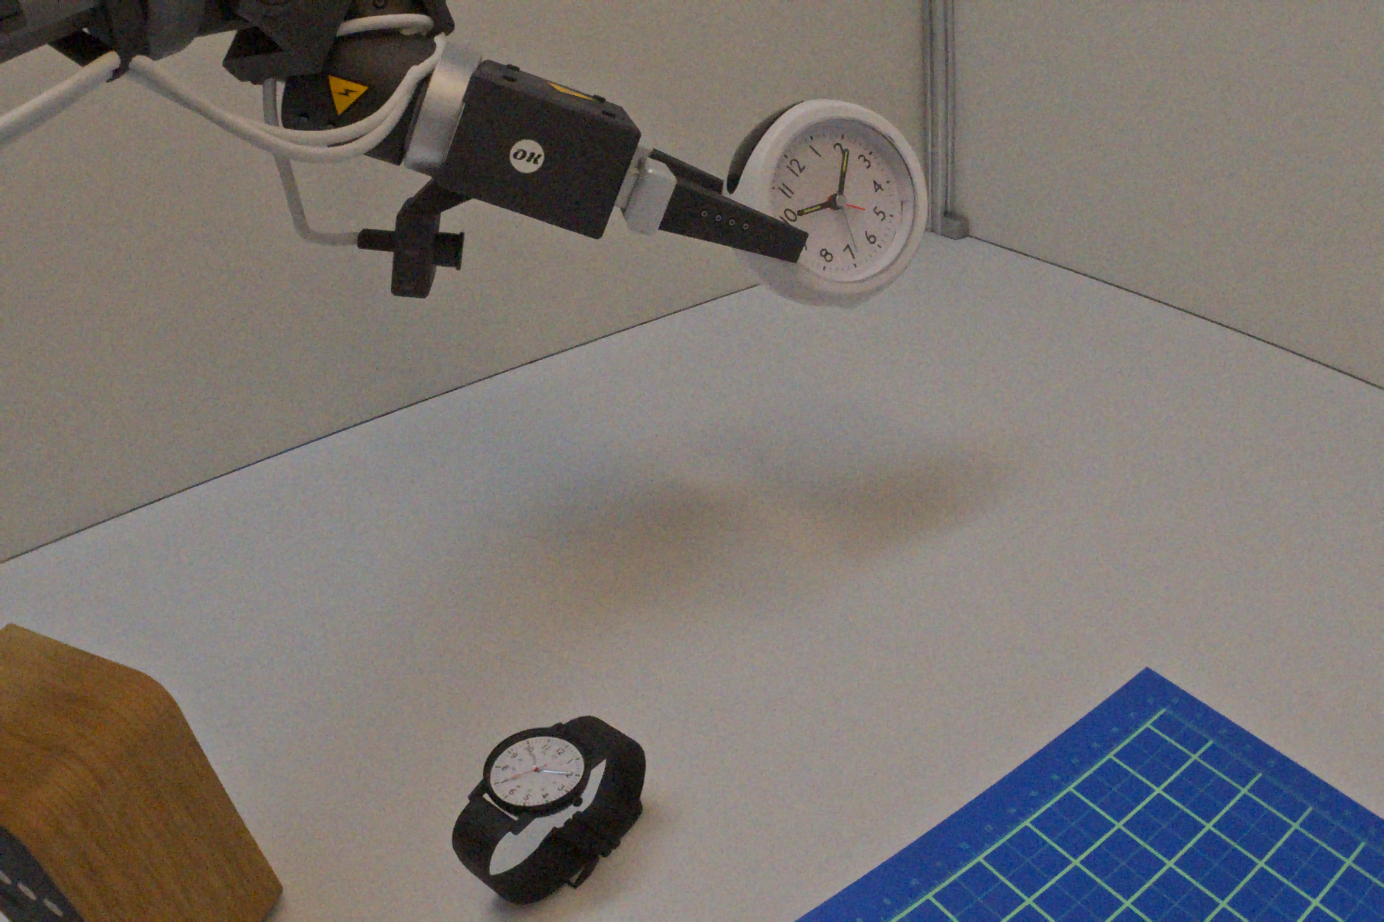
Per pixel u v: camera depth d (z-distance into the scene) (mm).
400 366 689
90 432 582
